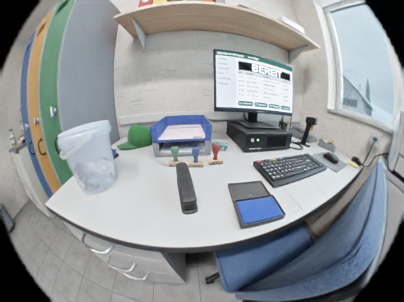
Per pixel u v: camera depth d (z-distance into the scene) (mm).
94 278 252
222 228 202
